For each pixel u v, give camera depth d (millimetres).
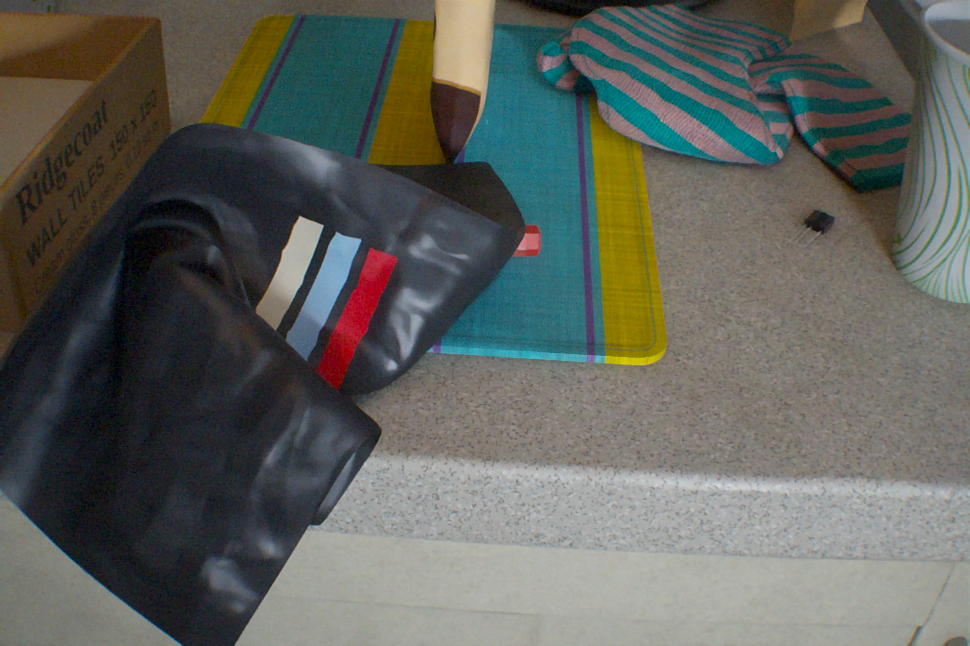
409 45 616
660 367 409
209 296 341
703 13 689
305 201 385
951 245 434
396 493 373
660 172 523
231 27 640
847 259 472
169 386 341
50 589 450
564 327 418
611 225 476
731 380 404
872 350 422
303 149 376
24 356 311
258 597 347
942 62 399
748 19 686
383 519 381
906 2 731
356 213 384
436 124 473
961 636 439
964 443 381
